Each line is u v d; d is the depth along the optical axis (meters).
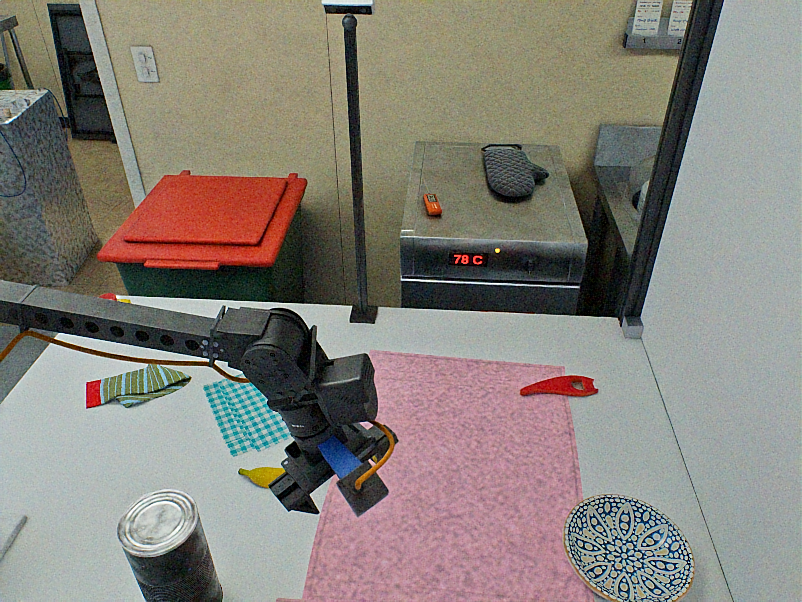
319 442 0.760
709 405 1.081
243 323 0.699
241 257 1.735
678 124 1.228
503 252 1.636
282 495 0.797
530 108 2.151
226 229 1.816
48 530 1.060
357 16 2.022
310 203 2.417
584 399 1.311
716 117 1.104
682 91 1.184
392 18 2.018
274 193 2.000
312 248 2.531
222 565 1.010
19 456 1.186
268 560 1.017
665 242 1.335
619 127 2.143
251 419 1.257
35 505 1.100
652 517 1.056
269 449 1.202
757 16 0.969
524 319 1.528
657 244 1.370
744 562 0.935
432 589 0.974
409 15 2.010
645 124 2.155
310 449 0.766
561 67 2.068
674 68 2.045
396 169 2.312
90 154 4.540
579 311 2.520
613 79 2.078
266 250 1.763
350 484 0.695
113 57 2.152
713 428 1.061
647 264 1.401
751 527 0.919
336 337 1.471
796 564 0.801
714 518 1.043
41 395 1.316
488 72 2.093
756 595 0.897
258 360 0.684
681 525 1.071
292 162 2.325
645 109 2.126
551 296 1.688
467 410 1.279
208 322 0.709
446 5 1.986
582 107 2.137
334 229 2.474
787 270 0.852
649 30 1.970
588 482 1.142
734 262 1.010
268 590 0.977
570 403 1.301
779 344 0.864
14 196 2.920
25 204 2.951
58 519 1.077
